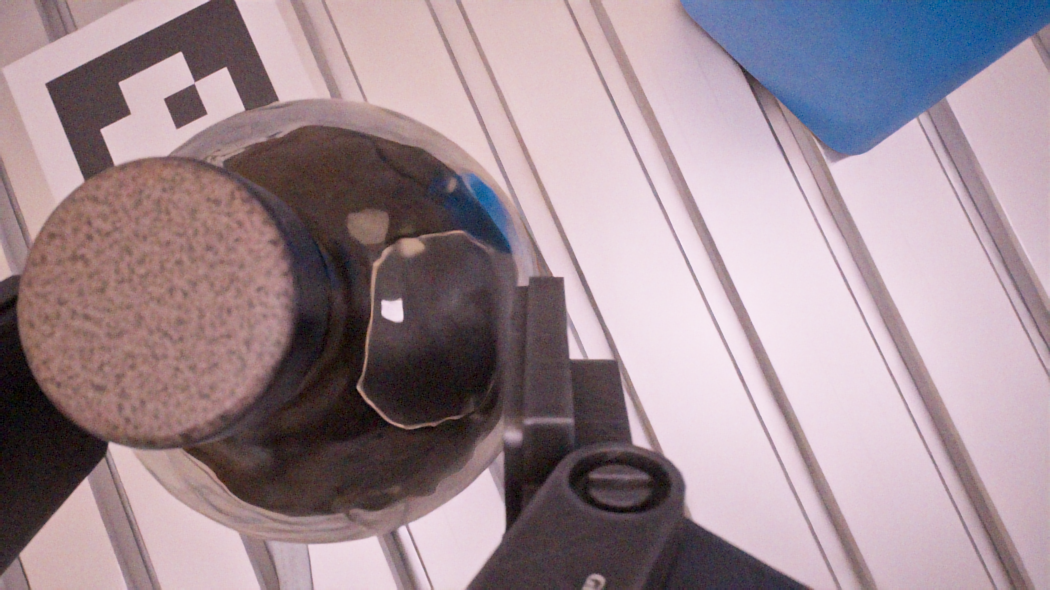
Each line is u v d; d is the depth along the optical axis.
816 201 0.257
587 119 0.254
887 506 0.237
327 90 0.262
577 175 0.253
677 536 0.069
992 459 0.235
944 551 0.234
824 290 0.243
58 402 0.081
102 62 0.270
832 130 0.230
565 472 0.073
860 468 0.238
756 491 0.240
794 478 0.251
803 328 0.243
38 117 0.271
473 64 0.271
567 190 0.253
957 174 0.254
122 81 0.269
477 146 0.256
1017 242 0.239
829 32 0.191
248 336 0.079
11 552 0.102
